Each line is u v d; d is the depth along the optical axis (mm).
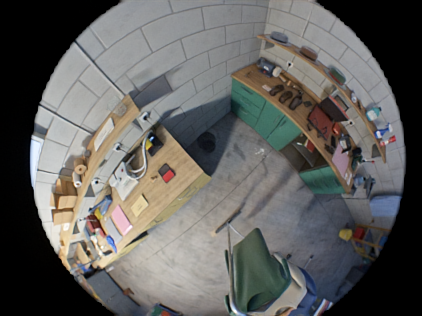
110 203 921
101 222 877
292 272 453
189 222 1706
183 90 988
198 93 1172
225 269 1464
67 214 338
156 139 1024
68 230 357
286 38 601
